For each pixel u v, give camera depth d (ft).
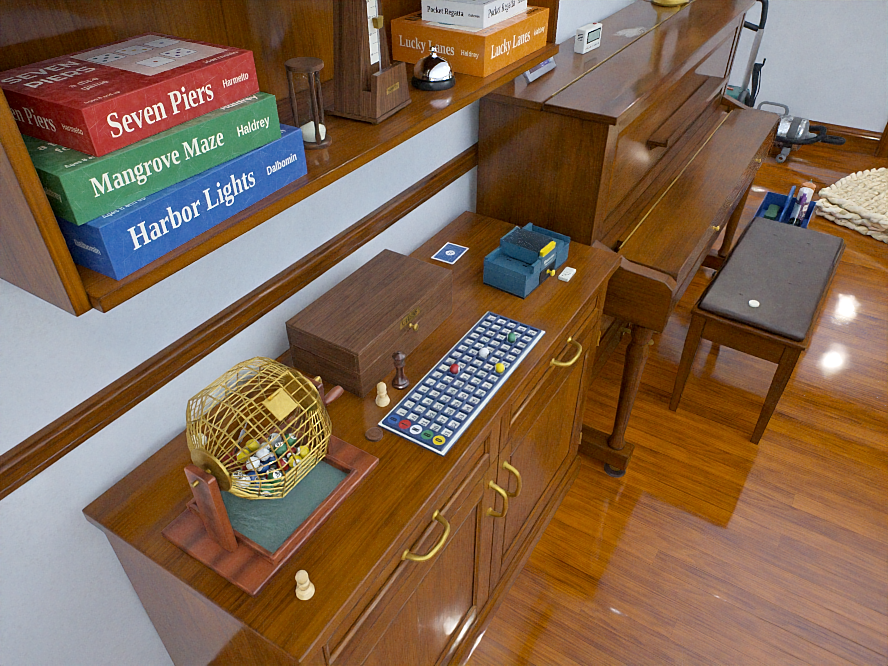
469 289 5.172
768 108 14.807
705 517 6.884
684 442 7.706
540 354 4.548
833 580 6.325
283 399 3.026
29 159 1.984
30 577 3.512
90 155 2.250
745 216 12.052
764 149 8.502
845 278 10.440
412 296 4.441
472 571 5.163
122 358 3.546
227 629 3.421
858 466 7.429
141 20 2.989
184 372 3.963
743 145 7.997
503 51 4.286
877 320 9.574
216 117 2.541
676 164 7.545
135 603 4.267
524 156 5.772
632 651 5.782
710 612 6.066
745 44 14.387
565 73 5.987
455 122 5.702
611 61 6.278
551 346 4.646
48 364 3.191
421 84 3.985
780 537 6.697
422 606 4.387
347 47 3.421
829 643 5.846
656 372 8.674
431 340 4.668
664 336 9.274
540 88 5.659
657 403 8.216
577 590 6.233
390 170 5.104
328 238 4.723
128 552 3.668
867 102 13.778
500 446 4.617
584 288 5.185
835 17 13.311
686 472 7.354
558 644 5.828
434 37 4.234
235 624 3.108
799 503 7.028
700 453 7.573
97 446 3.598
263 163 2.801
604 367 8.751
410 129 3.538
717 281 7.444
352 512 3.515
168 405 3.941
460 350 4.520
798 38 13.822
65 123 2.220
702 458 7.515
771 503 7.026
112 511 3.520
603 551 6.563
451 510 4.172
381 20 3.397
